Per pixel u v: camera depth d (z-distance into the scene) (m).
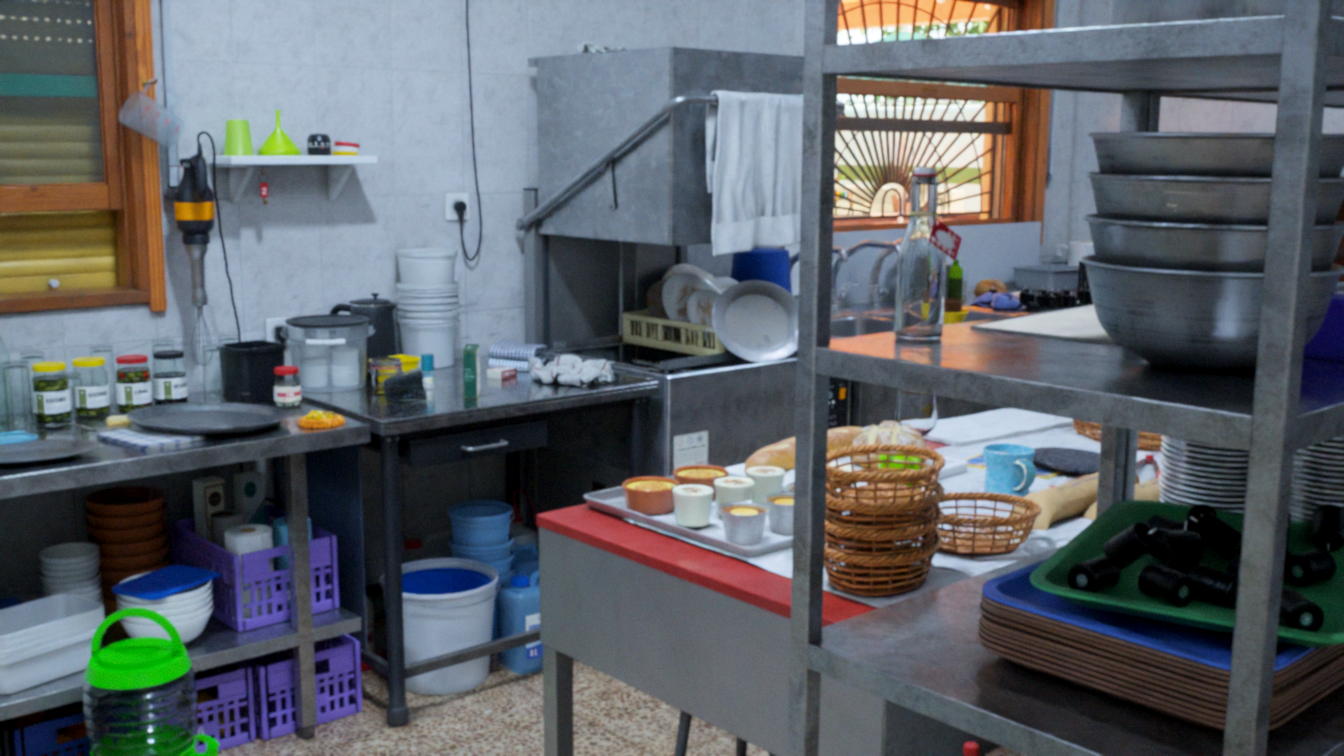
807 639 1.506
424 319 4.014
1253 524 1.095
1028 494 2.475
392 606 3.404
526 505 4.572
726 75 3.885
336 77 3.900
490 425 3.536
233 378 3.530
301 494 3.272
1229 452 1.865
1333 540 1.564
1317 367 1.334
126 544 3.379
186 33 3.594
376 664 3.514
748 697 1.961
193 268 3.556
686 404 3.950
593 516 2.312
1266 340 1.070
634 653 2.158
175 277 3.665
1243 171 1.198
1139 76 1.490
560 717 2.363
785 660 1.893
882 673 1.426
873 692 1.439
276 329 3.855
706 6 4.806
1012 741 1.306
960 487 2.523
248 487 3.593
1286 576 1.457
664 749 3.341
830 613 1.839
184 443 3.058
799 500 1.489
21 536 3.485
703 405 3.997
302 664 3.336
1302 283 1.055
